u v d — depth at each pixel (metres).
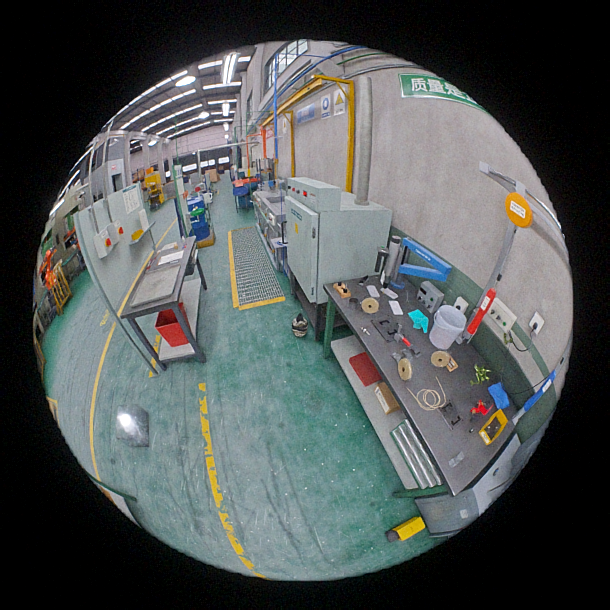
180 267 1.861
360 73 0.983
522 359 0.605
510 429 0.589
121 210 1.417
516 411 0.656
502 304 0.780
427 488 0.693
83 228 0.813
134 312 1.373
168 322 2.011
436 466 0.616
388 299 1.449
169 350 1.893
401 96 0.860
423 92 0.642
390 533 0.752
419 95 0.702
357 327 1.248
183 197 2.991
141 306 1.418
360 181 1.460
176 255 2.088
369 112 1.037
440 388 0.898
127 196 1.503
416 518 0.777
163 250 2.260
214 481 1.160
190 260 2.232
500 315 0.770
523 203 0.275
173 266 1.868
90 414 1.277
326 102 1.803
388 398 1.426
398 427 0.918
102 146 3.592
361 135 1.203
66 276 4.352
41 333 1.844
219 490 1.107
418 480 0.733
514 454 0.470
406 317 1.306
